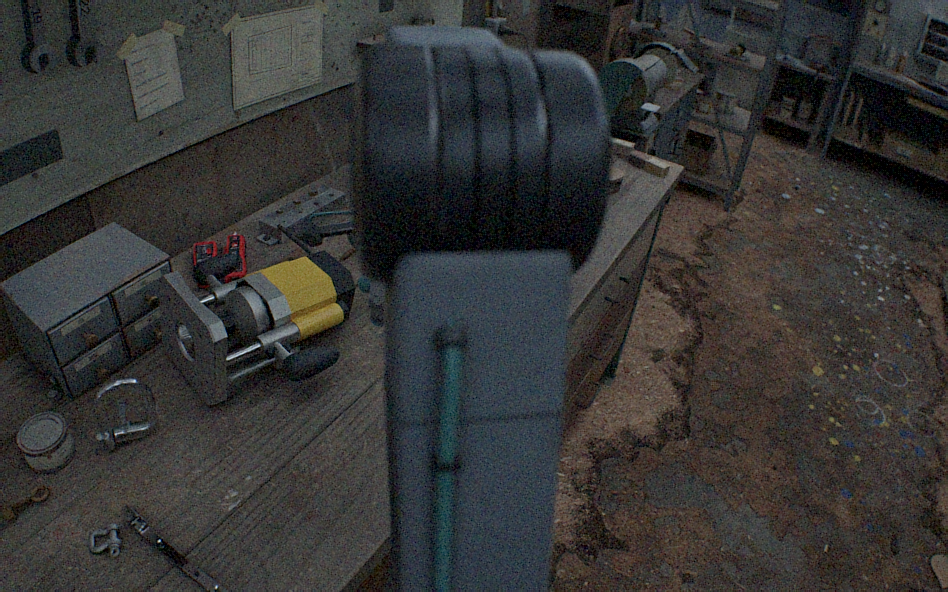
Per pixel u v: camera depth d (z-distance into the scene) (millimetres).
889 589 1552
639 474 1932
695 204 3560
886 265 3248
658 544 1713
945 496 1838
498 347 243
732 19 4886
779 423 2152
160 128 1077
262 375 966
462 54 232
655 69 2019
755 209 3629
